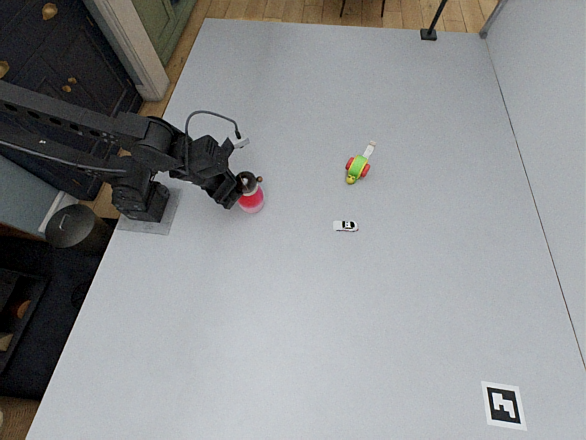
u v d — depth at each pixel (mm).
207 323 615
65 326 1348
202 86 950
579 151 625
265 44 1044
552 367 565
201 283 654
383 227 708
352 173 738
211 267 671
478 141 823
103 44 1607
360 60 993
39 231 1456
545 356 574
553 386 550
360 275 655
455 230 700
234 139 537
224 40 1060
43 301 1402
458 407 539
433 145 819
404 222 713
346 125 860
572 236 620
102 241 1424
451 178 768
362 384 558
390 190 755
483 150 808
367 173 781
